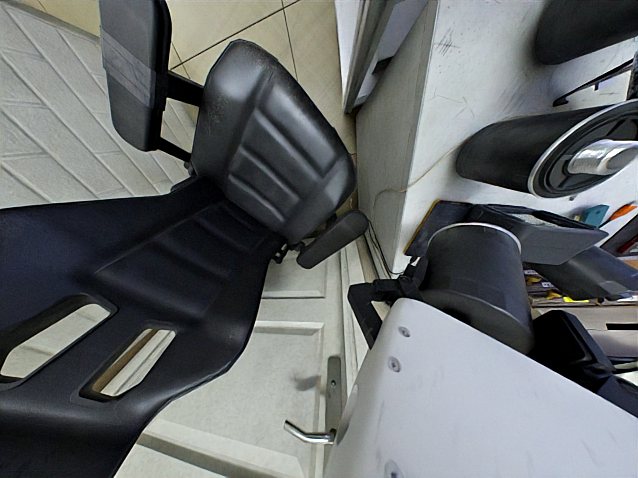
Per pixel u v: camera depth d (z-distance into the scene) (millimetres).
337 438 57
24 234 214
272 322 584
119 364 485
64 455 178
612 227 252
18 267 210
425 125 201
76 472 175
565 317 84
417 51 183
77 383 212
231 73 339
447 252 135
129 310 281
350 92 436
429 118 196
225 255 461
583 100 167
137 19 211
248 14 570
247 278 441
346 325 455
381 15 187
